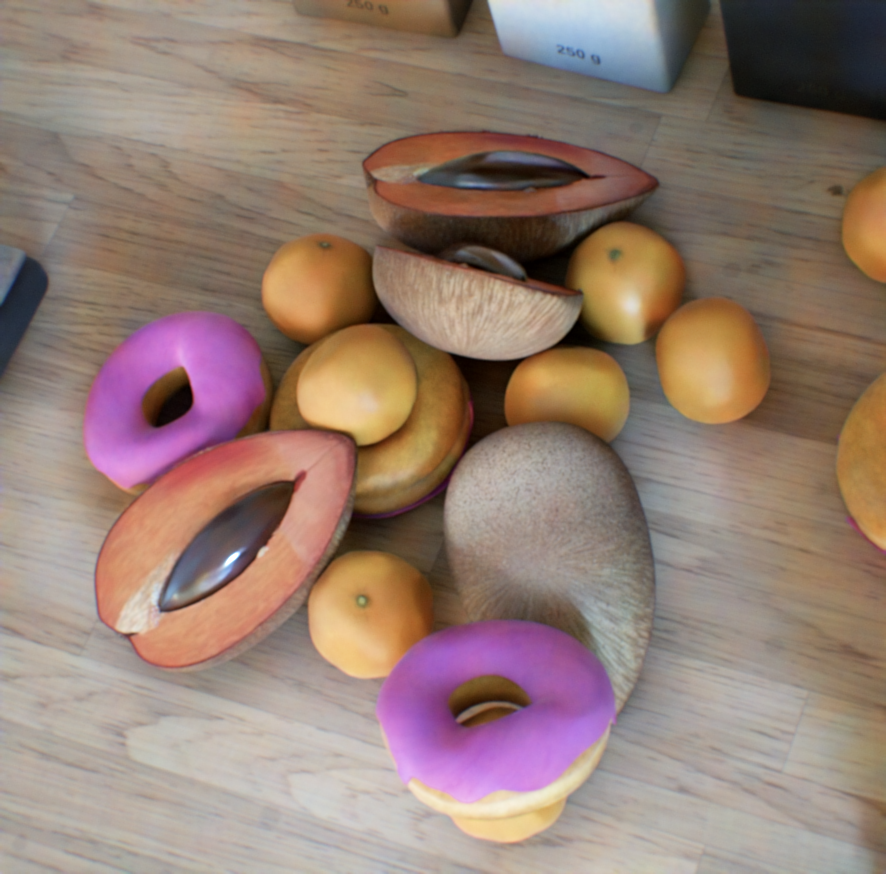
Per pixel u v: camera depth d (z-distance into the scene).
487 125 1.342
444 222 1.230
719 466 1.209
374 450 1.207
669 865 1.113
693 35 1.335
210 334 1.248
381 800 1.156
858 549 1.172
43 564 1.258
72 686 1.220
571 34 1.317
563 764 1.062
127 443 1.231
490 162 1.252
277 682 1.198
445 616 1.198
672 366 1.185
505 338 1.170
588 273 1.222
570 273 1.233
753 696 1.145
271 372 1.289
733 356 1.175
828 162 1.285
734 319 1.184
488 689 1.111
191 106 1.390
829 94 1.286
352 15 1.389
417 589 1.159
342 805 1.159
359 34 1.392
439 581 1.208
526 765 1.059
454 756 1.064
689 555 1.188
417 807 1.151
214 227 1.344
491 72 1.359
